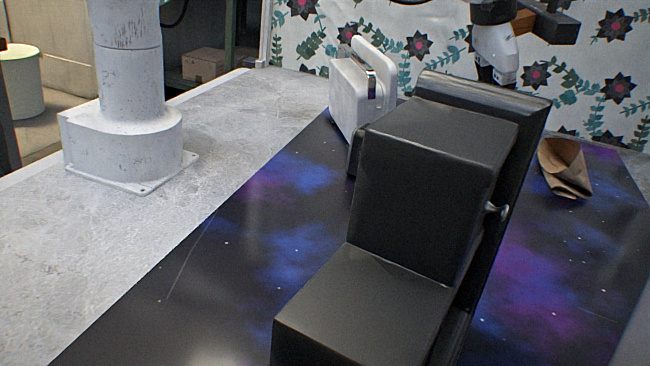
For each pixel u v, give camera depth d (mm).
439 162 284
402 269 327
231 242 509
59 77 2977
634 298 514
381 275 318
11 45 2622
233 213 558
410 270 326
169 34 3127
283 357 280
